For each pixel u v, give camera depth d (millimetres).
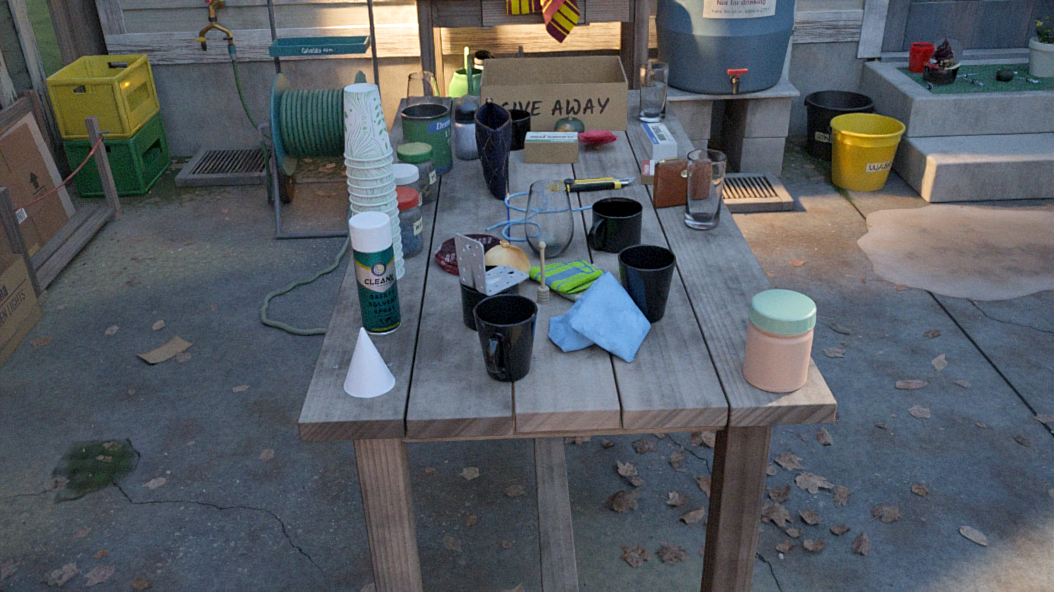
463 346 1371
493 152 1807
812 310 1204
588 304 1344
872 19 4254
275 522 2190
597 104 2193
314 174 4226
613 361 1329
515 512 2198
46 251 3440
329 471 2351
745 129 3928
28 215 3411
